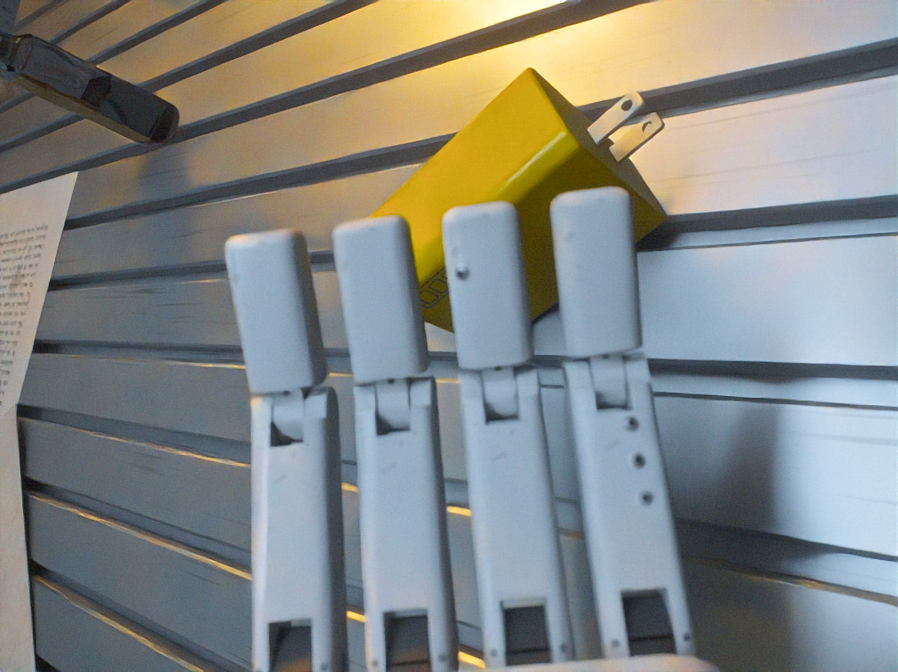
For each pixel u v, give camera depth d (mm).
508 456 132
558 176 187
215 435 346
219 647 309
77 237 500
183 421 366
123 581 367
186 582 334
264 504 134
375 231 131
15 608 427
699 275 213
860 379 192
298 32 398
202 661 327
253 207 371
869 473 175
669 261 220
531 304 233
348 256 132
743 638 184
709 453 200
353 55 347
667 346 214
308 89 367
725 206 213
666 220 225
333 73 354
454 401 260
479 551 128
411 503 131
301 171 355
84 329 461
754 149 212
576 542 218
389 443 135
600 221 128
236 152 394
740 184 212
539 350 242
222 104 415
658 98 240
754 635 183
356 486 286
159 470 370
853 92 198
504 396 137
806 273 195
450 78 300
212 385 357
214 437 347
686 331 212
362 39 345
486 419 141
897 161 187
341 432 293
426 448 134
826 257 192
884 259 184
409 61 326
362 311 134
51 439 455
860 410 179
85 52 572
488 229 130
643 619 124
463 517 246
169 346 396
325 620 127
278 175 366
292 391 140
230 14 434
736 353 201
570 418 140
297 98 378
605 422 132
